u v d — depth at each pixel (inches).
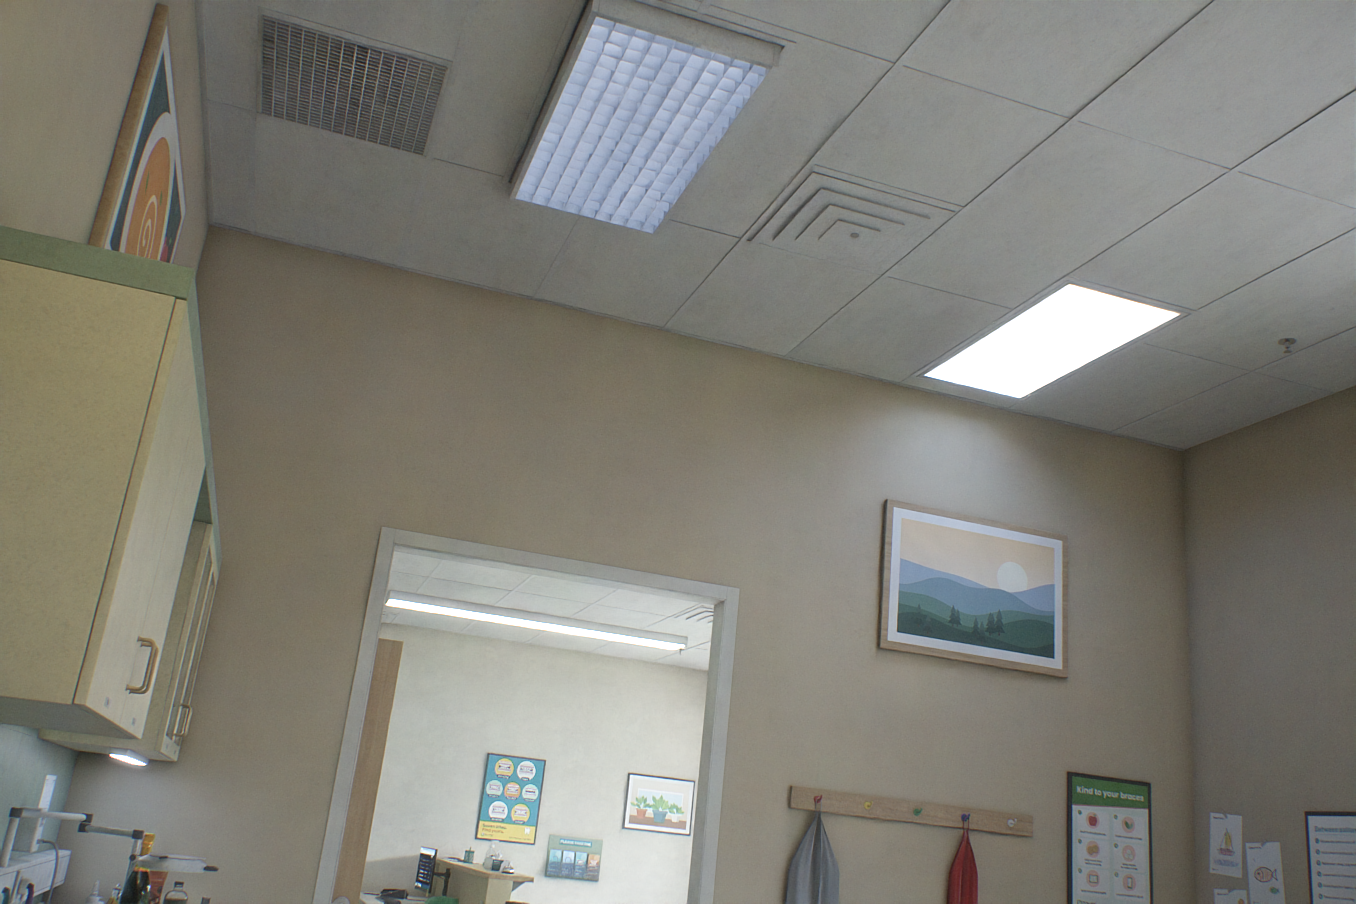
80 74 97.50
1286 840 207.27
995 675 222.68
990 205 168.15
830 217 173.05
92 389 79.32
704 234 184.36
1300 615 213.85
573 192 171.42
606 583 205.24
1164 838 225.03
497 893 304.02
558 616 378.73
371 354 200.66
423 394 201.71
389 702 199.06
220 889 172.40
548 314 213.01
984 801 215.09
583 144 160.41
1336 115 141.61
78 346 79.76
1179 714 233.54
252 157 175.83
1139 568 239.76
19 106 83.10
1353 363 204.03
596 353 214.00
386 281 204.92
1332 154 148.90
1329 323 191.21
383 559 192.06
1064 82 140.92
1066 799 220.55
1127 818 222.87
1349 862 194.00
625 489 208.86
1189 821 227.79
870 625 217.12
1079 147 152.91
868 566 220.20
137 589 88.13
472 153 168.99
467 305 208.52
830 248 181.73
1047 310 196.71
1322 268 175.26
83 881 167.23
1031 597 228.34
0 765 120.07
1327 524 212.11
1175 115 144.70
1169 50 133.77
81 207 107.16
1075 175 158.98
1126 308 193.22
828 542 218.87
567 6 137.05
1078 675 228.49
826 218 173.43
